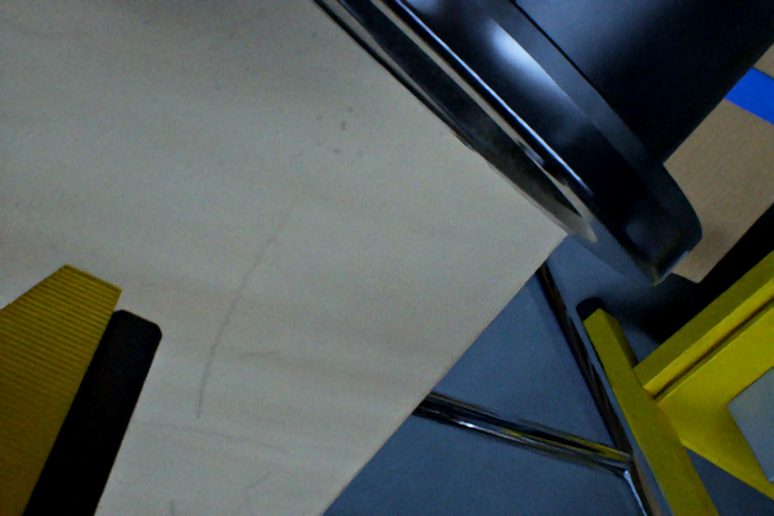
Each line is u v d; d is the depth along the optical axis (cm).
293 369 33.4
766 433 151.3
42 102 27.5
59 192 28.9
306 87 28.8
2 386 5.0
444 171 30.9
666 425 151.4
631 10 17.2
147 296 31.0
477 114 22.8
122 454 33.7
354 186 30.6
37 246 29.5
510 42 15.9
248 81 28.4
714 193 99.0
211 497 35.4
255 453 34.8
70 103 27.7
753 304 149.8
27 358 5.3
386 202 31.0
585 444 100.0
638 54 17.5
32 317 5.5
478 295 33.4
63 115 27.8
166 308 31.4
